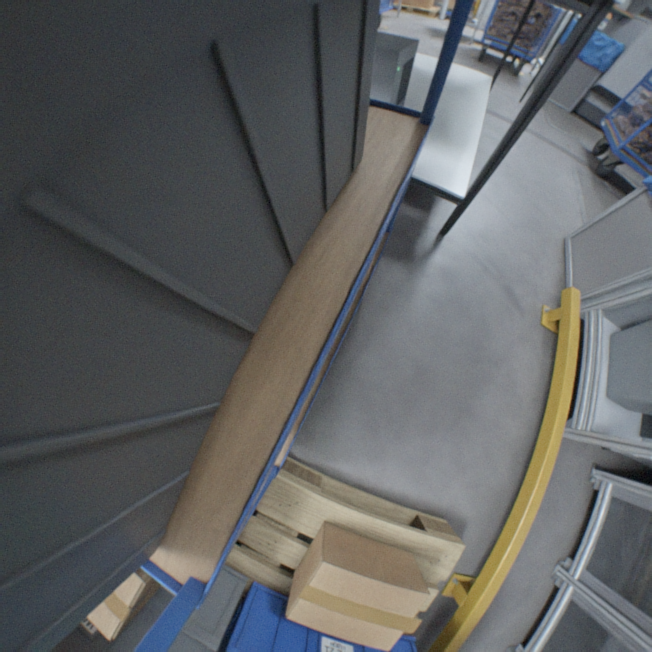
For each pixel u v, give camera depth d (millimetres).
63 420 52
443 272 816
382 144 282
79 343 53
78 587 58
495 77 972
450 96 856
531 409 665
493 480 609
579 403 546
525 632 395
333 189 219
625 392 442
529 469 542
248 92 67
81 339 54
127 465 90
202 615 284
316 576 334
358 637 282
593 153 1092
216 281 117
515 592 466
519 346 729
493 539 546
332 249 233
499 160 460
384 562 388
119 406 78
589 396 518
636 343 448
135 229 59
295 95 91
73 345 51
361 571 343
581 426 505
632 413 487
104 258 53
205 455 183
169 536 159
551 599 428
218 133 68
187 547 157
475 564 524
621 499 433
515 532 454
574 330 606
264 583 437
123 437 84
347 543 426
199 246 92
